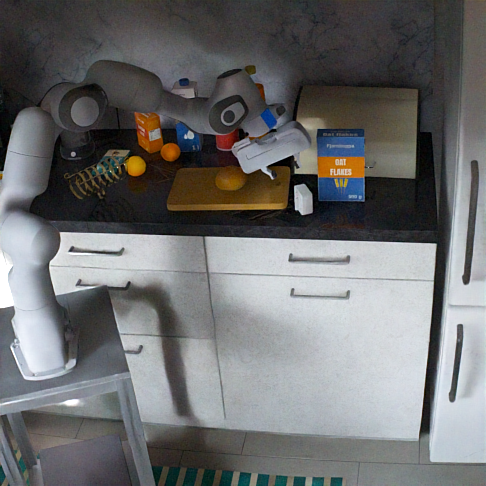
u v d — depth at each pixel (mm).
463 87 1842
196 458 2729
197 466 2697
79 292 2275
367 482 2573
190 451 2758
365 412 2602
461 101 1867
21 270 1898
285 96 2668
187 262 2394
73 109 1803
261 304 2431
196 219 2289
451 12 2114
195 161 2584
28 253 1838
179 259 2393
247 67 2443
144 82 1922
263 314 2450
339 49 2544
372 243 2249
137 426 2081
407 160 2363
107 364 2009
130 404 2045
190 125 2143
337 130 2238
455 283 2141
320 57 2571
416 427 2604
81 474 2359
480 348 2245
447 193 2338
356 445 2718
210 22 2569
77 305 2224
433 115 2623
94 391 1986
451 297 2169
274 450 2733
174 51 2646
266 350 2526
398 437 2712
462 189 1986
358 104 2435
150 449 2778
